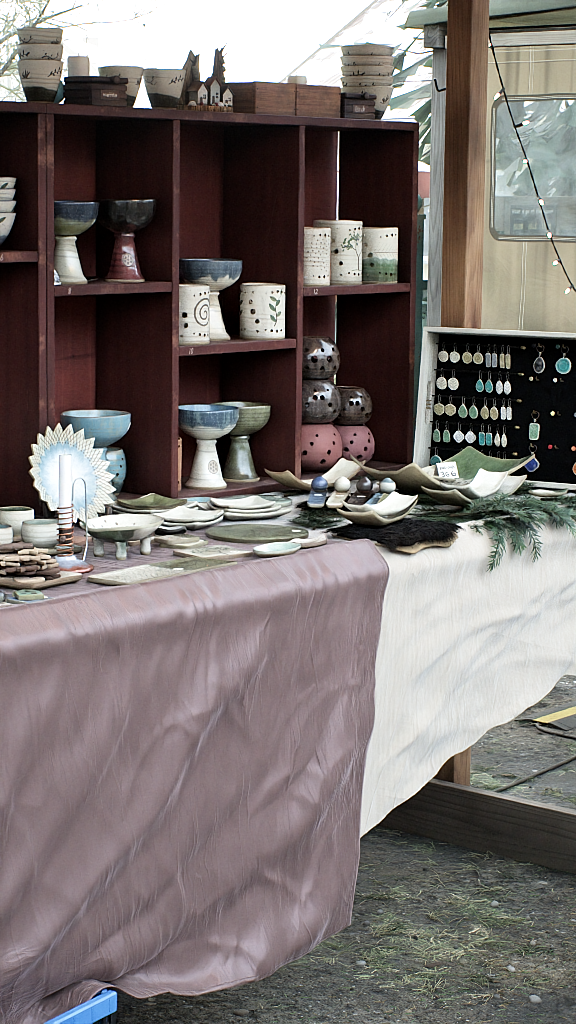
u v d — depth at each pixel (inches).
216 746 137.51
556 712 238.40
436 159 285.71
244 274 179.45
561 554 165.83
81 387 170.01
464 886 180.02
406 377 188.79
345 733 146.14
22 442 156.95
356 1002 154.04
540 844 185.58
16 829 124.18
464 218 185.50
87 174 168.14
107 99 158.83
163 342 165.94
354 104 180.41
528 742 227.33
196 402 180.77
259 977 141.35
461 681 156.85
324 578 143.89
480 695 159.28
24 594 127.43
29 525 144.17
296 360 176.85
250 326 174.59
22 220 154.57
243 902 141.35
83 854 128.57
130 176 166.36
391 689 151.17
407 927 169.84
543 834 185.27
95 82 158.35
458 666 156.13
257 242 178.20
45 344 155.24
